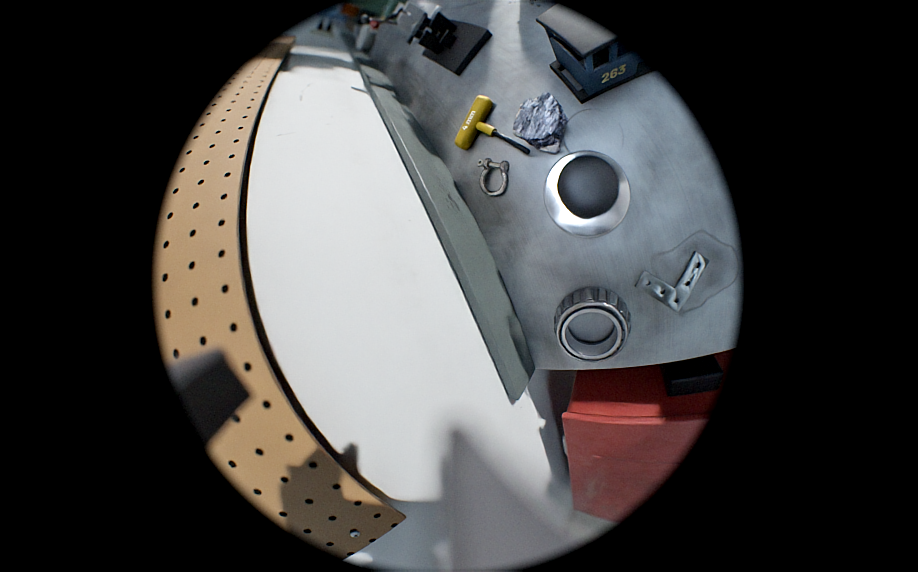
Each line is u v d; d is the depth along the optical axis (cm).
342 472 5.4
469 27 7.3
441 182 20.2
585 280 14.3
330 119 13.4
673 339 7.2
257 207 7.7
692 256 5.1
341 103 15.0
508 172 16.5
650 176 6.4
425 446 11.1
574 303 13.8
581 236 12.5
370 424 9.4
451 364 15.7
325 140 12.7
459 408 14.6
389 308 13.6
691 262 5.2
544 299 18.7
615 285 11.9
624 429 9.4
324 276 10.8
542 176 14.0
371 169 16.0
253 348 5.2
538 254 17.6
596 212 8.3
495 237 21.1
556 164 11.6
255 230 7.6
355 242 13.1
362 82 19.3
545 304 18.7
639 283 9.7
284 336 7.9
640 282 9.6
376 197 15.6
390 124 18.3
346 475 5.4
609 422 11.2
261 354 5.4
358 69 19.0
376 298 13.1
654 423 6.5
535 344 21.4
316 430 6.9
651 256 8.5
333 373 9.3
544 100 8.0
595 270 13.2
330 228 11.9
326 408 8.0
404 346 13.4
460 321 18.1
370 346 11.7
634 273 10.1
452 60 11.8
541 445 22.0
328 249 11.5
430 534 6.0
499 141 15.5
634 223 9.0
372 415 9.8
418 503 7.8
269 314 7.5
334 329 10.3
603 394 15.7
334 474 5.0
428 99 18.9
